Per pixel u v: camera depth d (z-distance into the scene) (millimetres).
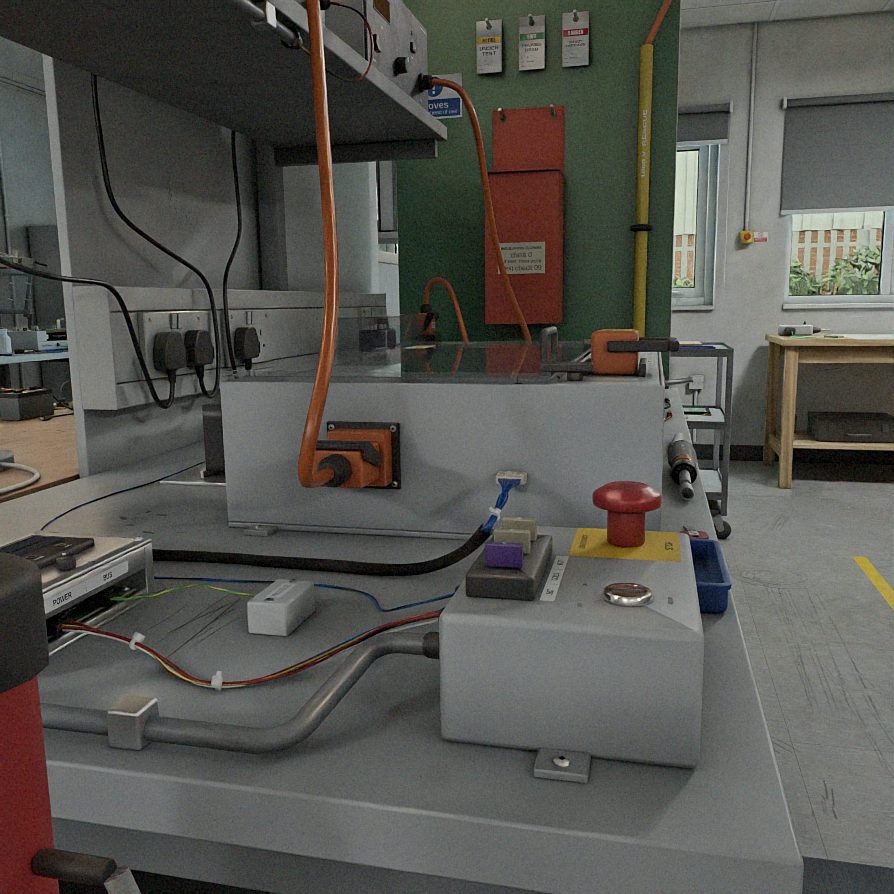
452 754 394
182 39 860
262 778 376
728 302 5211
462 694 397
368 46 1066
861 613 2729
